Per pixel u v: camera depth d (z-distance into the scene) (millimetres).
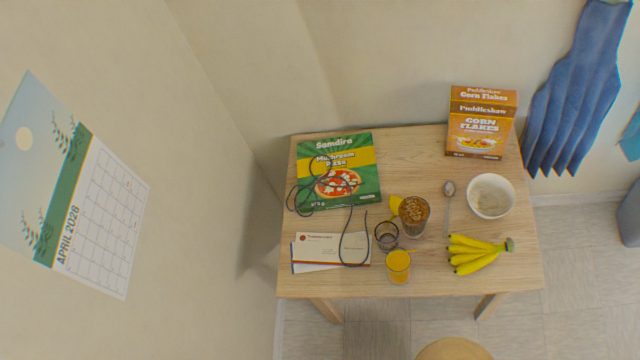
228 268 1405
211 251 1287
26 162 602
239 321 1460
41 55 637
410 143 1422
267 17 1102
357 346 1822
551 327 1668
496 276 1139
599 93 1164
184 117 1164
